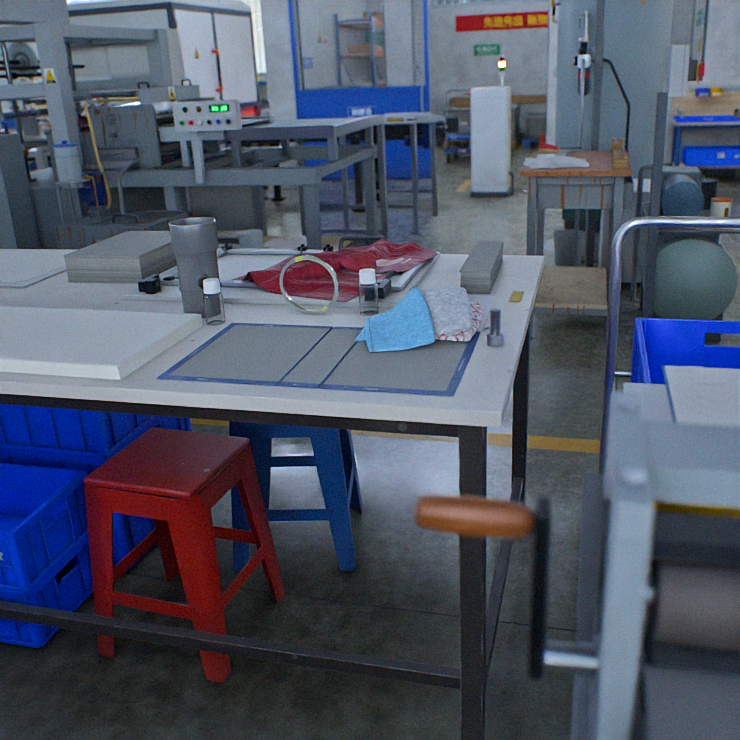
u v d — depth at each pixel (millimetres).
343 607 1966
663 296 3491
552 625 1868
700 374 1036
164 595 2040
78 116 5063
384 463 2670
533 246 3622
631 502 457
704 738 487
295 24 8900
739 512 620
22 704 1696
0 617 1770
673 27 11660
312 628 1896
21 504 2084
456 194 8038
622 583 475
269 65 9170
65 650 1855
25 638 1858
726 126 7780
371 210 5061
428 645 1823
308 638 1863
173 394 1278
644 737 642
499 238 5960
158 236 2156
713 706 510
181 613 1716
